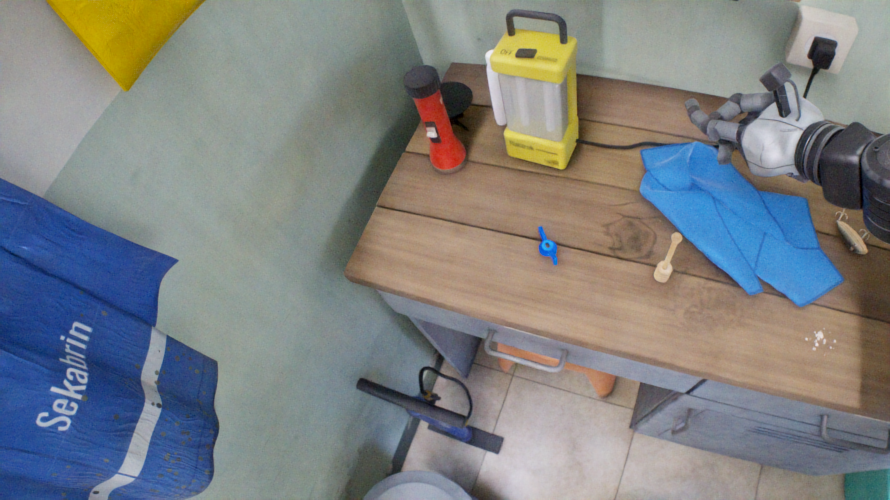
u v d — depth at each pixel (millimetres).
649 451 1196
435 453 1333
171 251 476
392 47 795
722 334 527
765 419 647
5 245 257
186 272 503
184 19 376
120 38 310
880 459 634
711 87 697
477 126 777
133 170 409
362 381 888
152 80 402
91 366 308
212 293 548
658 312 561
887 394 432
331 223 758
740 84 664
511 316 605
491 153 742
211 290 545
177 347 417
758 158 395
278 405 721
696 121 466
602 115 731
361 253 706
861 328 478
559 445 1265
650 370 621
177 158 457
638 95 735
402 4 786
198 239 510
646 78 741
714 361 514
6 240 257
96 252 328
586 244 629
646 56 700
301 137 639
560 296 602
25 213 266
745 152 409
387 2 742
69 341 299
